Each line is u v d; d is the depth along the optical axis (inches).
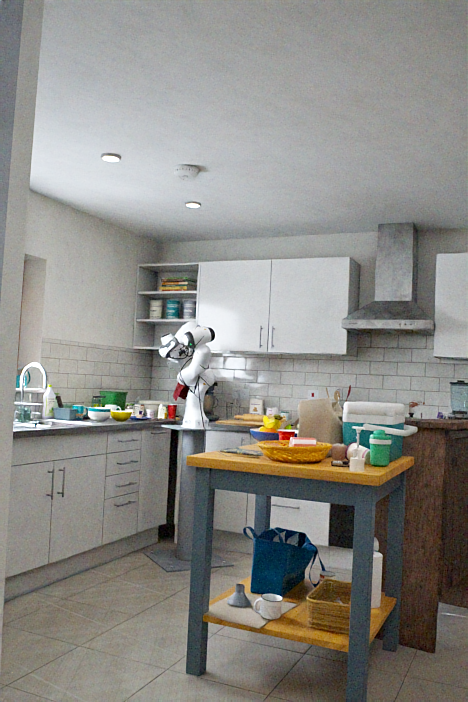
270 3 78.83
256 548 117.12
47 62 96.60
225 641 118.28
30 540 135.76
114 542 168.40
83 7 81.45
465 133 115.68
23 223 53.81
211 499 105.84
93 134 125.34
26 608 129.37
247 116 113.49
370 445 103.67
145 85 103.11
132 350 210.05
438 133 116.42
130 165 142.96
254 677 103.99
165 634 120.10
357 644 93.28
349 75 96.41
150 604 135.89
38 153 137.57
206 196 164.48
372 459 102.78
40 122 120.30
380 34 84.53
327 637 97.09
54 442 142.22
